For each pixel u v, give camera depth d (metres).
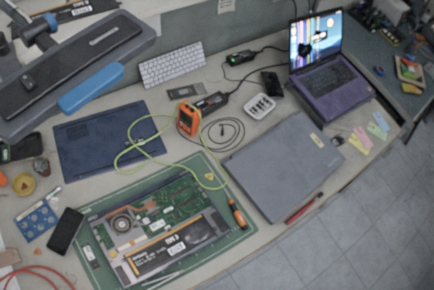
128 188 0.918
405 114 1.071
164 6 0.690
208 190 0.914
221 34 1.219
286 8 1.293
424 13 1.497
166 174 0.947
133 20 0.380
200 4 1.051
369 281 1.312
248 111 1.070
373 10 1.398
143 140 1.018
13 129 0.287
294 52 1.076
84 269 0.765
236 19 1.195
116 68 0.335
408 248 1.390
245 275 1.421
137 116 1.075
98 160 0.972
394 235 1.462
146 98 1.126
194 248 0.798
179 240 0.807
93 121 1.062
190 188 0.906
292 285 1.366
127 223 0.838
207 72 1.204
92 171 0.947
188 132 1.020
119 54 0.348
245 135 1.033
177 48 1.160
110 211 0.855
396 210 1.563
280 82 1.178
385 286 1.271
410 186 1.654
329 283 1.346
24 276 0.740
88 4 0.687
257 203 0.861
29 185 0.912
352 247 1.458
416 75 1.173
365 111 1.094
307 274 1.395
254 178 0.910
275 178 0.908
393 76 1.193
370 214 1.570
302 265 1.429
